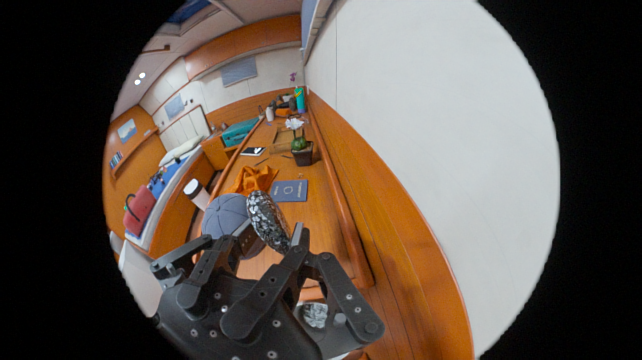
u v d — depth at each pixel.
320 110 0.448
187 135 1.187
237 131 1.270
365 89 0.111
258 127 0.852
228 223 0.192
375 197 0.142
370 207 0.159
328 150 0.419
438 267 0.051
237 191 0.354
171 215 0.586
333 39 0.143
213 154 1.345
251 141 0.670
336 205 0.306
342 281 0.050
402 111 0.072
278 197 0.362
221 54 0.631
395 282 0.103
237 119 1.483
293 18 0.608
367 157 0.143
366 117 0.126
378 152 0.119
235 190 0.342
